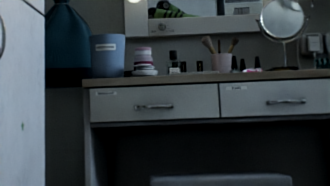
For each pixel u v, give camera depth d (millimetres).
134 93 1895
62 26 2323
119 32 2396
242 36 2364
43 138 1513
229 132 2263
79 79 2274
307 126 2251
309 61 2330
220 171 2238
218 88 1904
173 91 1889
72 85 2282
